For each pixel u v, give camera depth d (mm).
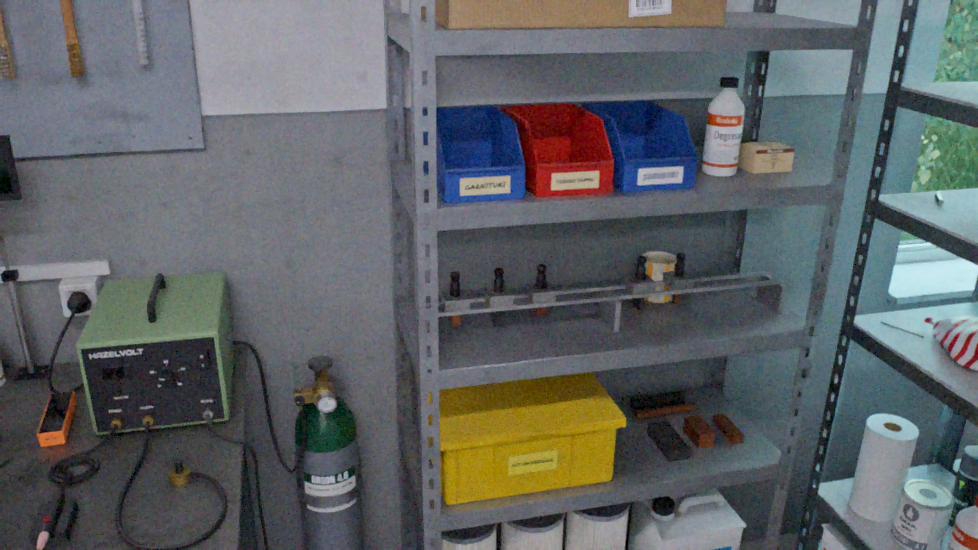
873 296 2223
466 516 1674
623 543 1947
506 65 1733
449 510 1675
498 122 1592
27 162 1571
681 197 1515
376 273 1839
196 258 1726
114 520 1254
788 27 1443
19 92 1507
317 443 1750
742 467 1823
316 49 1626
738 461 1845
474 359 1573
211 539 1219
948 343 1653
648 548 2007
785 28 1438
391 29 1534
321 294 1826
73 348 1733
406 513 2112
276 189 1712
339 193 1749
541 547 1856
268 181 1702
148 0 1504
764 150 1638
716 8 1404
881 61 1952
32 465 1382
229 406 1527
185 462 1399
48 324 1700
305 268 1794
